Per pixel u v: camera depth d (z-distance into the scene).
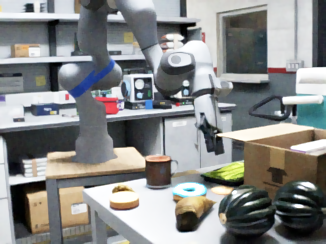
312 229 0.851
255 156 1.088
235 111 4.933
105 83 1.610
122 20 3.404
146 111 3.060
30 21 3.183
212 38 5.181
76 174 1.469
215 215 1.010
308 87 1.429
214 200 1.121
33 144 3.248
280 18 4.165
